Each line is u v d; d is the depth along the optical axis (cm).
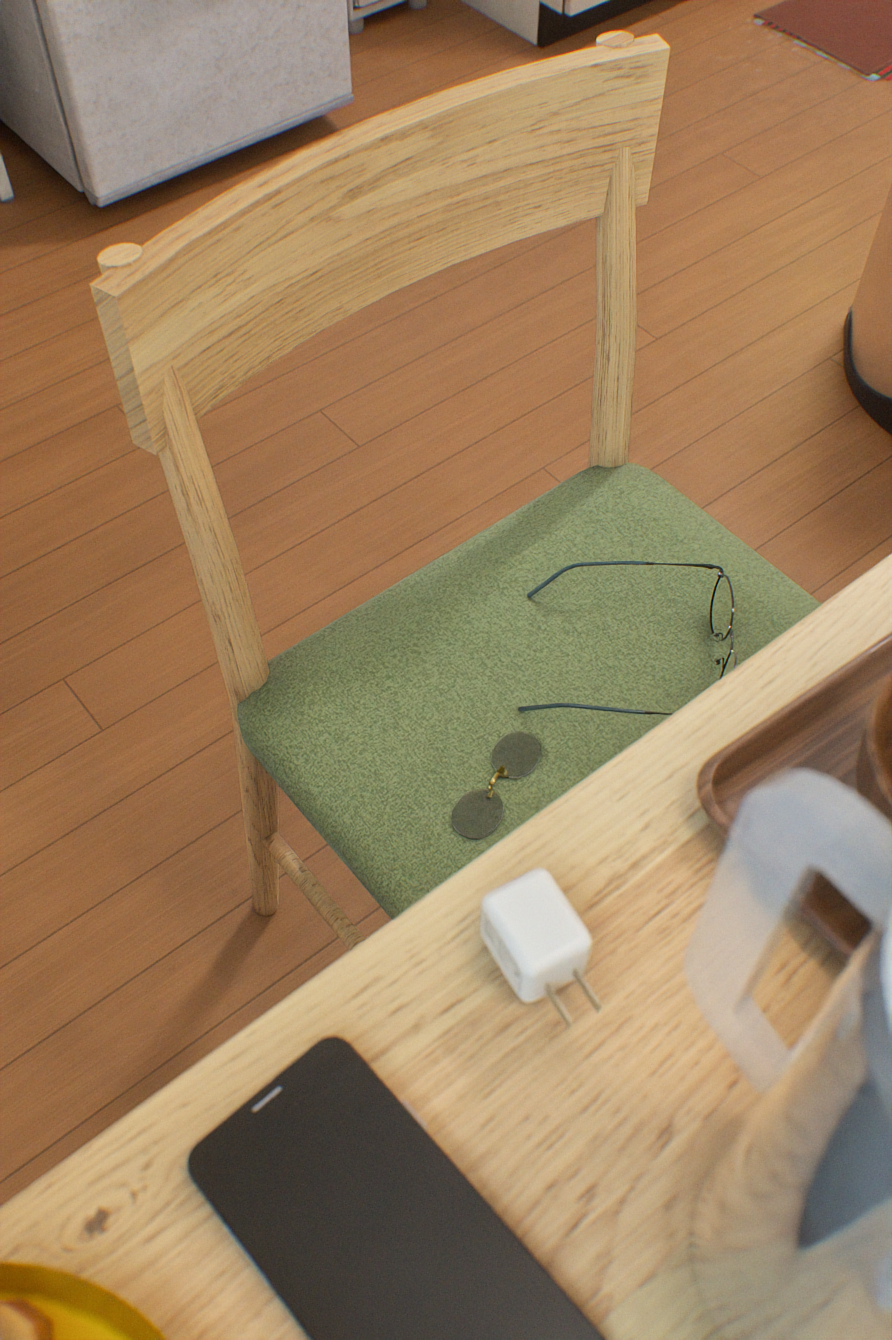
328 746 85.0
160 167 190.6
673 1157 44.4
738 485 161.3
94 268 187.9
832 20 232.1
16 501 159.2
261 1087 45.9
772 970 48.6
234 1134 44.0
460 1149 44.6
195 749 137.1
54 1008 119.6
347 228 74.3
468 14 234.1
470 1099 45.6
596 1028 47.2
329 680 88.1
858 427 167.8
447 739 85.1
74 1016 119.2
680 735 55.1
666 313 182.0
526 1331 40.4
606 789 53.4
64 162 190.1
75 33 168.7
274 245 70.8
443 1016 47.5
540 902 46.7
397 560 153.5
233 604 81.5
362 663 89.0
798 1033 47.1
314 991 48.0
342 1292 41.0
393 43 227.7
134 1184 43.8
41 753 136.7
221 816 132.1
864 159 205.8
